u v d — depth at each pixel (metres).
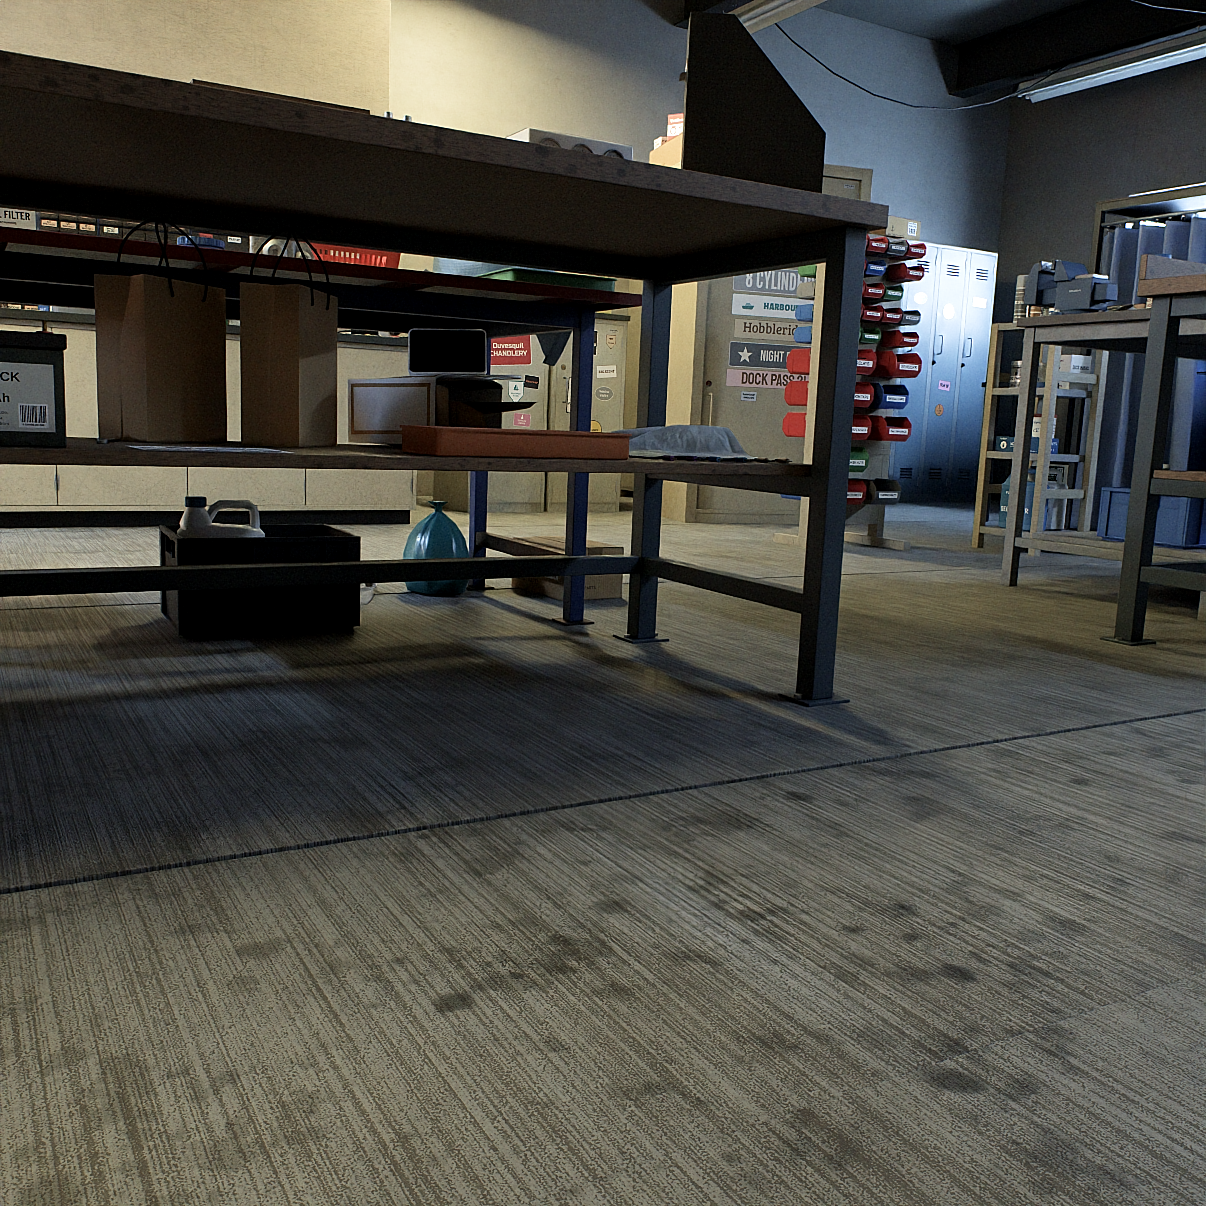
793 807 1.538
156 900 1.170
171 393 1.883
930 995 1.038
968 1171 0.792
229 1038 0.921
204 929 1.110
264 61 5.126
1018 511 3.862
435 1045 0.923
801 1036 0.959
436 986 1.018
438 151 1.583
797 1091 0.880
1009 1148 0.820
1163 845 1.450
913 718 2.044
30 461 1.463
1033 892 1.283
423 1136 0.806
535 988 1.022
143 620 2.666
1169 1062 0.942
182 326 1.893
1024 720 2.062
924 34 8.358
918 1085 0.894
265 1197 0.737
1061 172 8.589
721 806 1.530
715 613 3.096
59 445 1.529
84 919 1.121
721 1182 0.770
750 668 2.410
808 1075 0.902
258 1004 0.975
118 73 1.373
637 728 1.902
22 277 2.138
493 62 6.825
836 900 1.240
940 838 1.443
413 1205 0.736
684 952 1.103
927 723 2.013
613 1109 0.847
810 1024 0.979
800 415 4.909
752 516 6.020
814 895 1.251
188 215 2.035
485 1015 0.972
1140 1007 1.032
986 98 8.823
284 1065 0.886
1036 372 3.799
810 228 2.036
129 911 1.143
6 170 1.809
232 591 2.510
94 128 1.505
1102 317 3.519
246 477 4.797
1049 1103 0.877
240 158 1.651
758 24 6.909
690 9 7.343
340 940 1.099
